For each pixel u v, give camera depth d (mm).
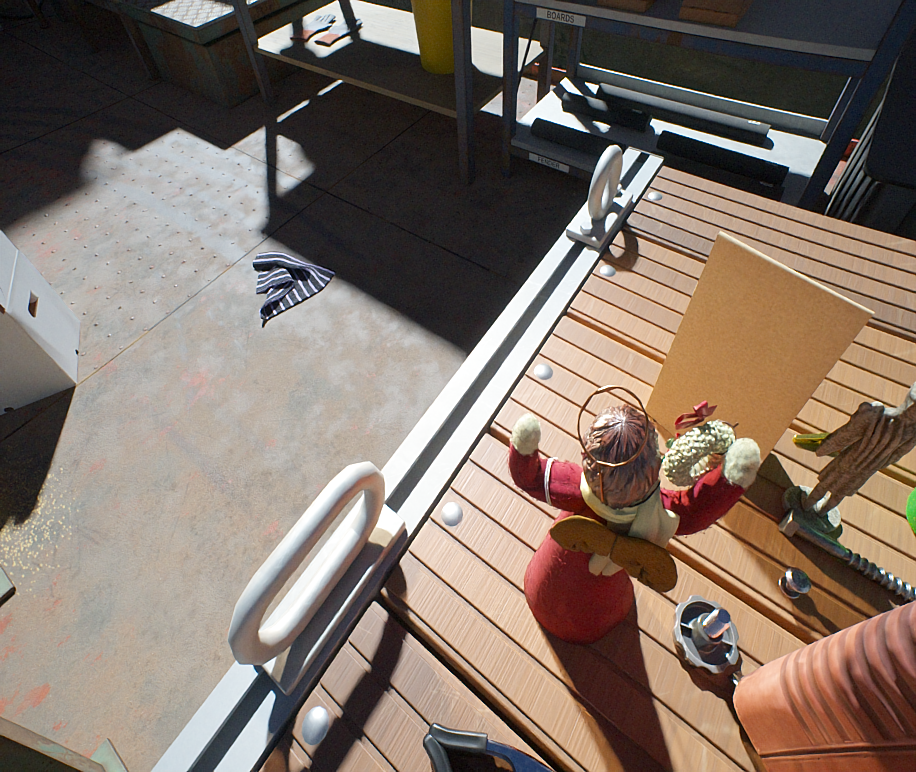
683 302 460
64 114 2270
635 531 206
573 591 266
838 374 401
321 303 1416
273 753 273
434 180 1765
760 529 330
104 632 918
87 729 829
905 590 297
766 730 240
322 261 1530
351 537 318
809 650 210
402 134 1985
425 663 295
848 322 255
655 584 221
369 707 283
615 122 1661
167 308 1445
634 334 440
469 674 292
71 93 2407
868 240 495
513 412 398
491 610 310
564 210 1612
